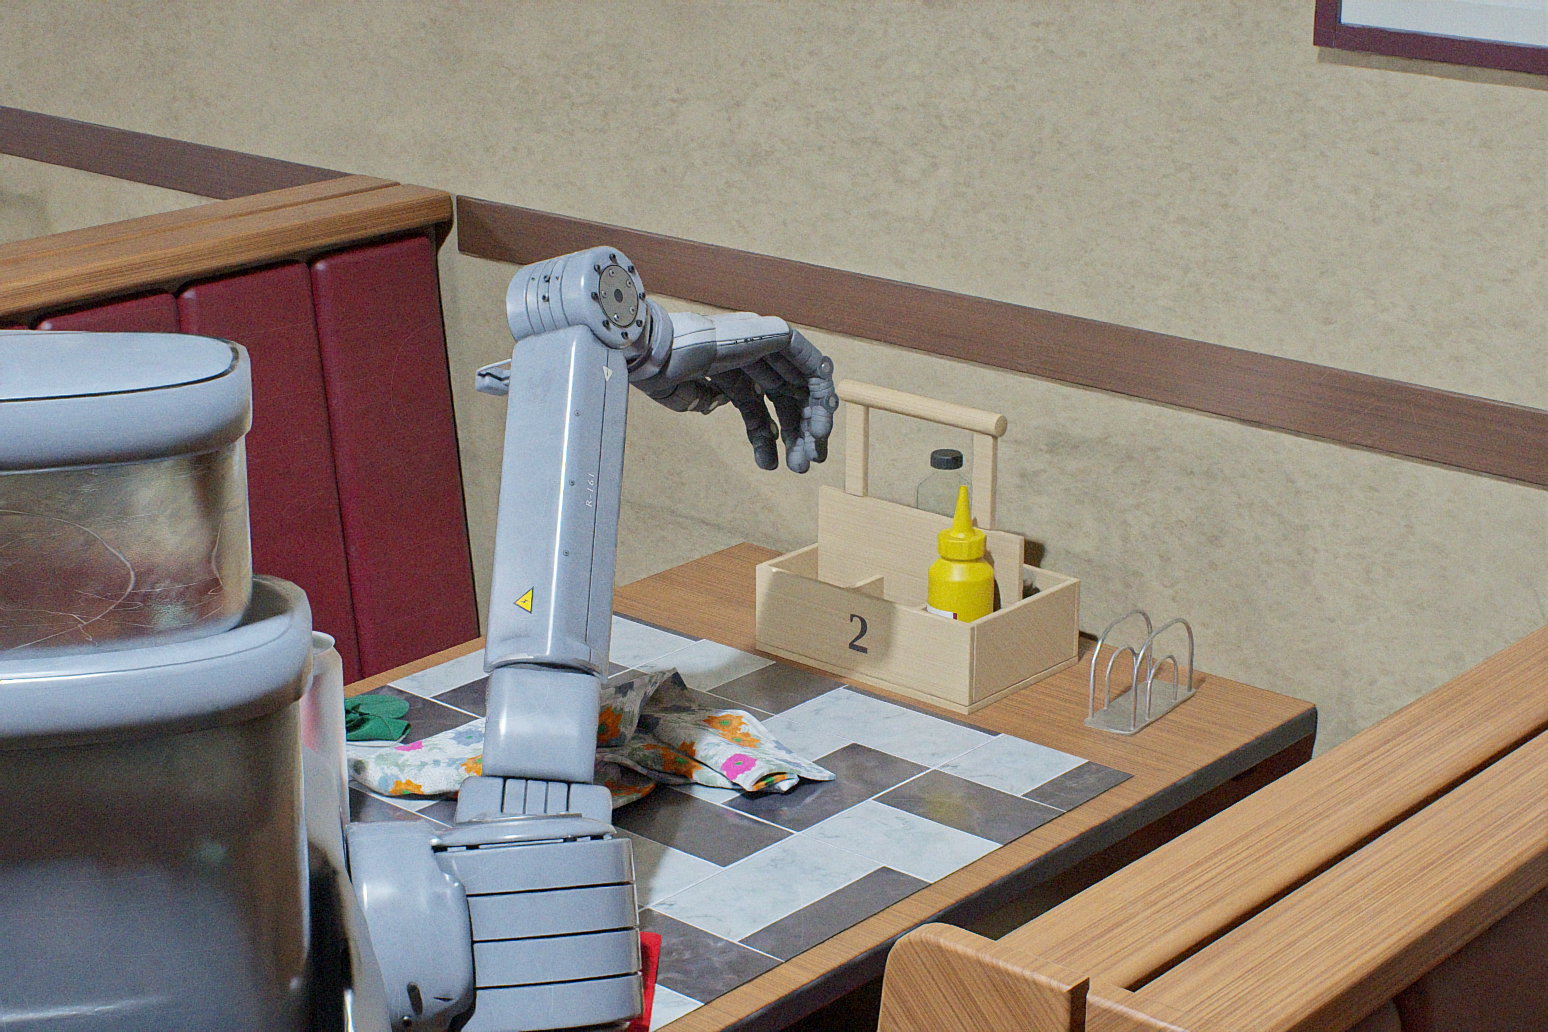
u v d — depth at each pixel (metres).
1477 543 2.400
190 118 3.442
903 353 2.775
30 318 2.782
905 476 2.812
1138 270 2.566
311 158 3.306
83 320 2.810
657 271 2.962
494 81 3.069
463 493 3.267
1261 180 2.457
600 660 2.003
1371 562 2.475
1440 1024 1.468
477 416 3.219
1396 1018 1.436
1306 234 2.440
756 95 2.822
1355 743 1.630
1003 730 2.481
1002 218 2.655
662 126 2.918
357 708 2.452
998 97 2.624
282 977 1.179
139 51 3.478
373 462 3.112
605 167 2.987
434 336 3.163
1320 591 2.518
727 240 2.896
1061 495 2.687
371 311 3.090
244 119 3.372
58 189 3.663
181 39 3.417
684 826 2.280
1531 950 1.542
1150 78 2.508
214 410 1.107
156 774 1.122
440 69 3.122
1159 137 2.517
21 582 1.101
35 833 1.117
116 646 1.119
